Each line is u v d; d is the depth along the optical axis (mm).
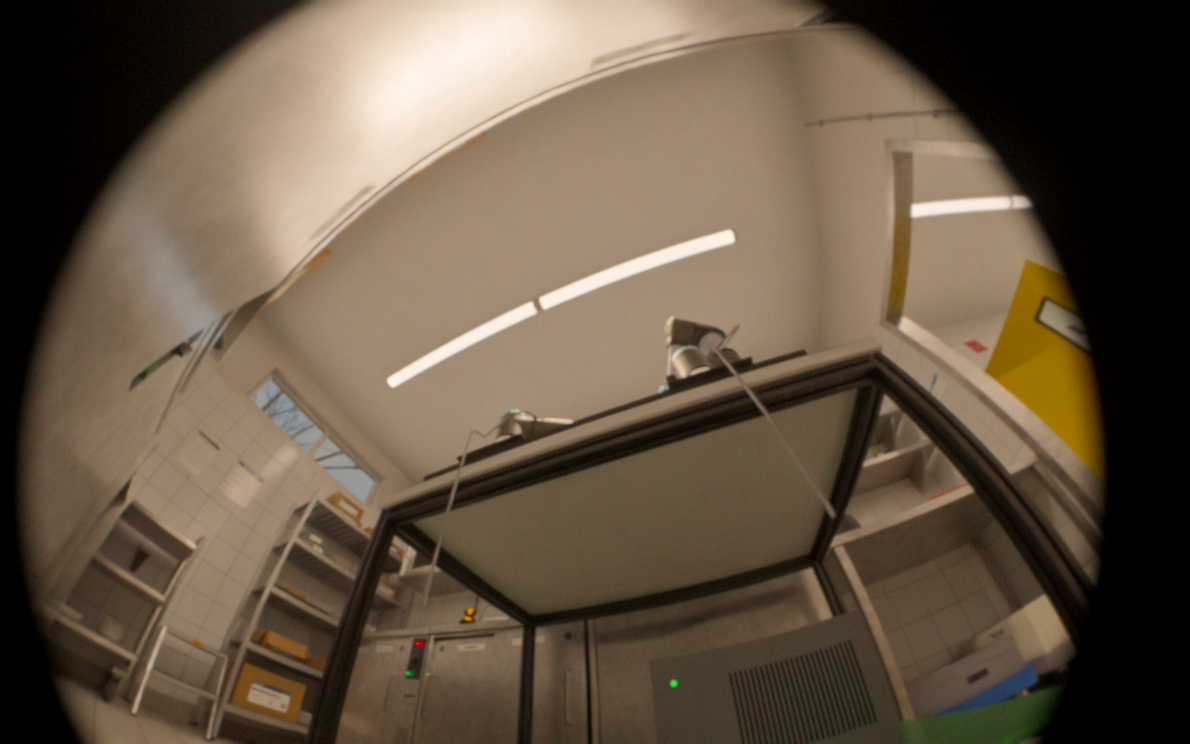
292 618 1972
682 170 1595
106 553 910
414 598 2728
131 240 79
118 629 782
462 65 142
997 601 885
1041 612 463
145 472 1217
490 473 689
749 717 461
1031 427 693
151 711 838
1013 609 796
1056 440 591
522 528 850
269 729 1482
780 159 1430
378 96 133
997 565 940
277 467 2202
